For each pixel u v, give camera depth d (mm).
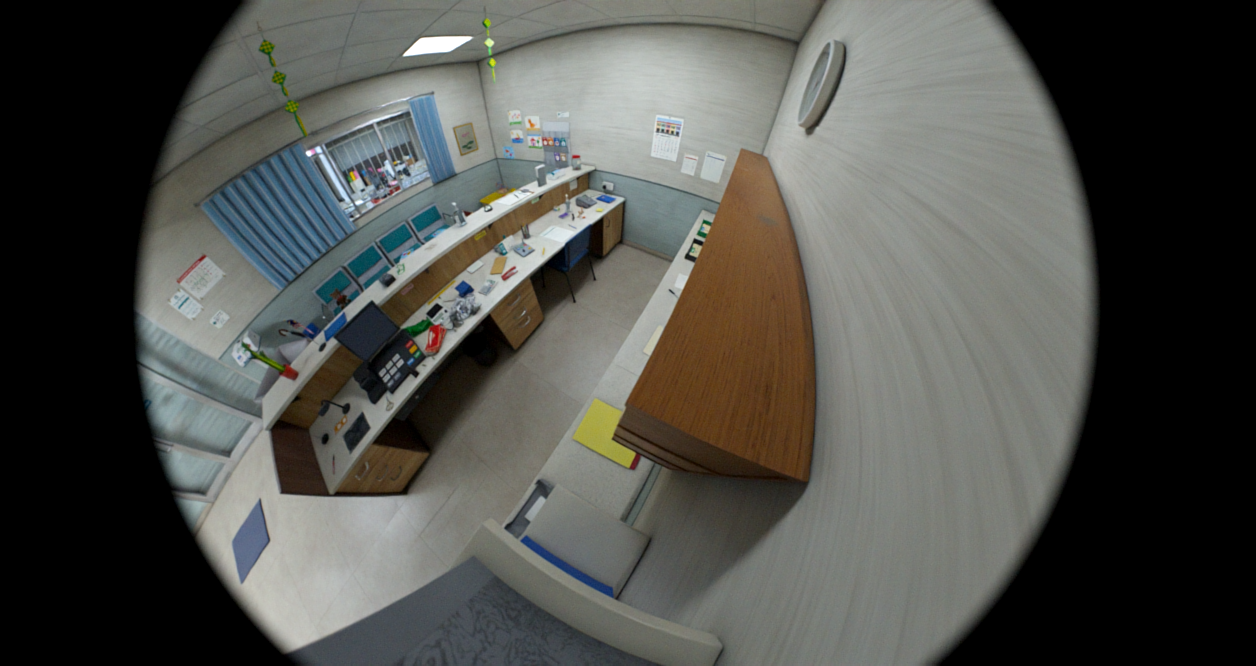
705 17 848
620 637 77
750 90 1217
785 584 80
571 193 2556
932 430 55
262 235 686
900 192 127
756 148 1540
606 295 2552
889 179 145
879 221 162
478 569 100
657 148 2013
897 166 130
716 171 1892
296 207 946
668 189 2302
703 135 1704
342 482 577
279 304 1017
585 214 2328
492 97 2285
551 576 113
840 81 264
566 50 1533
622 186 2560
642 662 58
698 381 207
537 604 93
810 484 134
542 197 2161
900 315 114
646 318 1261
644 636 78
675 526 316
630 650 68
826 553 73
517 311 1771
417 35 698
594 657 56
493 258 1797
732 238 385
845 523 78
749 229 418
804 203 425
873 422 105
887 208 149
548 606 93
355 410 835
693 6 736
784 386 201
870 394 121
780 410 184
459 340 1273
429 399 1610
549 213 2331
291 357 977
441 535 925
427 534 898
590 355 2058
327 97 745
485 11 704
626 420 278
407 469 1060
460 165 2663
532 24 1078
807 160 454
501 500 1198
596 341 2159
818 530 94
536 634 63
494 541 126
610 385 1001
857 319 172
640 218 2774
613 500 683
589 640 72
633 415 236
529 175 3132
